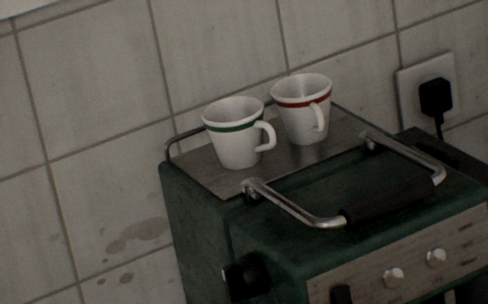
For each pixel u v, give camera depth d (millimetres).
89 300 1554
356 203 1184
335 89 1623
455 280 1255
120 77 1484
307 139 1364
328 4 1580
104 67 1471
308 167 1330
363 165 1315
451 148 1421
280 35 1563
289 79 1387
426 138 1451
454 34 1681
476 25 1693
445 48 1681
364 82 1639
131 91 1495
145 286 1584
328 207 1253
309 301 1181
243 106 1364
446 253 1238
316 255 1181
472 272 1262
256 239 1227
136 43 1480
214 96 1547
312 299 1181
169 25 1492
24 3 1081
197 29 1510
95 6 1443
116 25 1462
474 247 1252
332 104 1449
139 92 1500
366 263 1197
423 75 1667
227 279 1223
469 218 1238
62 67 1448
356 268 1194
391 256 1208
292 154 1355
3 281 1495
